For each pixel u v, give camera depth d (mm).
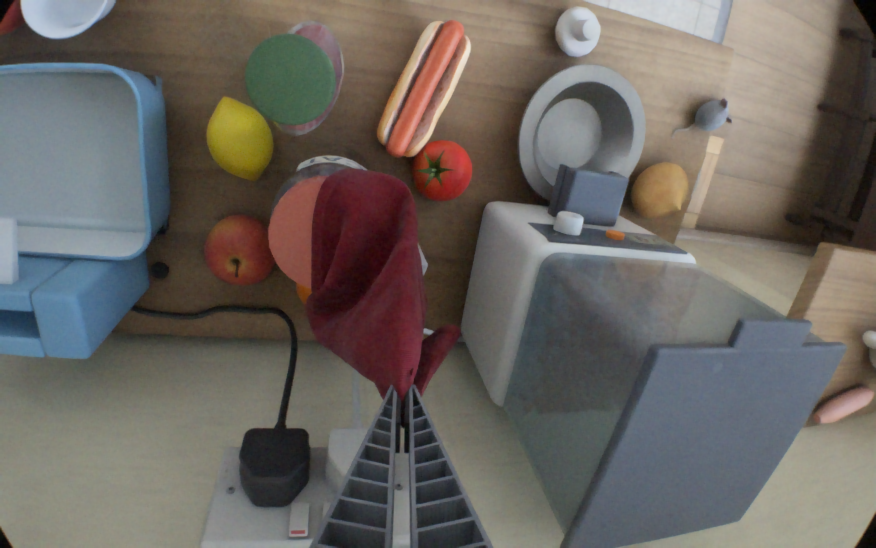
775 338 219
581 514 251
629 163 440
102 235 371
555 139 448
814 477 410
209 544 247
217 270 382
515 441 421
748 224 1499
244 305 464
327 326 324
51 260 329
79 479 297
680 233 1360
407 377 207
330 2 361
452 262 489
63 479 293
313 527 271
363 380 474
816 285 389
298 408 419
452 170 392
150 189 337
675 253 368
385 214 297
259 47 213
